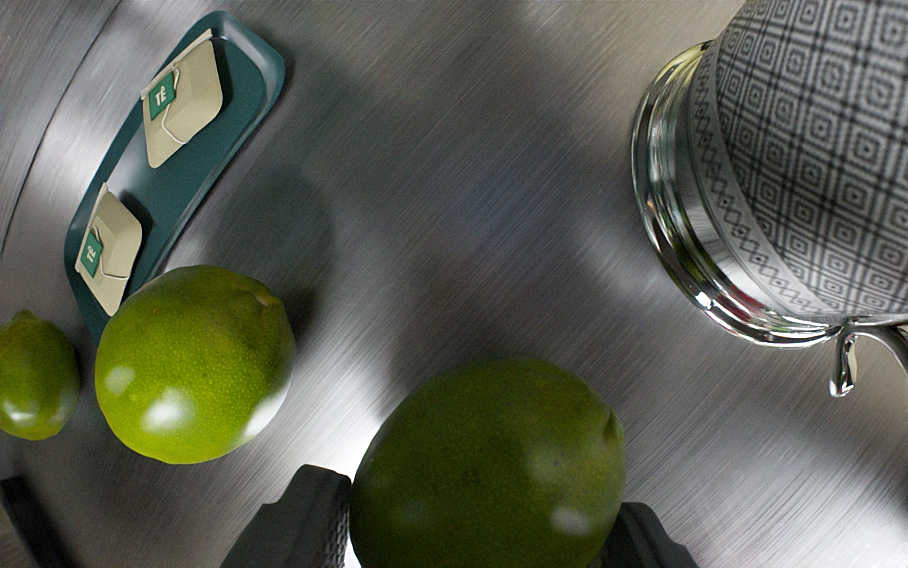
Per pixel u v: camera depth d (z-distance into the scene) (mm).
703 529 88
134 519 141
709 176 67
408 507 53
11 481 192
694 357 92
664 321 94
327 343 115
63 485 161
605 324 98
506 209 104
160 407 67
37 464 172
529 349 102
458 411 61
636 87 96
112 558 149
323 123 118
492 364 71
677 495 91
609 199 98
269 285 121
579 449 54
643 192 93
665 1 94
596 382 98
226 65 127
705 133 65
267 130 124
